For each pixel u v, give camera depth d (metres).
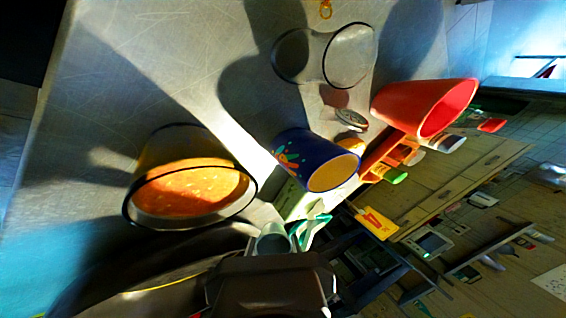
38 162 0.146
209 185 0.124
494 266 1.619
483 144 1.748
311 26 0.171
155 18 0.122
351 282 2.274
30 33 0.389
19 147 0.619
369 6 0.183
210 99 0.174
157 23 0.124
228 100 0.183
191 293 0.400
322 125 0.275
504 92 1.860
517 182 1.806
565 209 1.573
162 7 0.120
